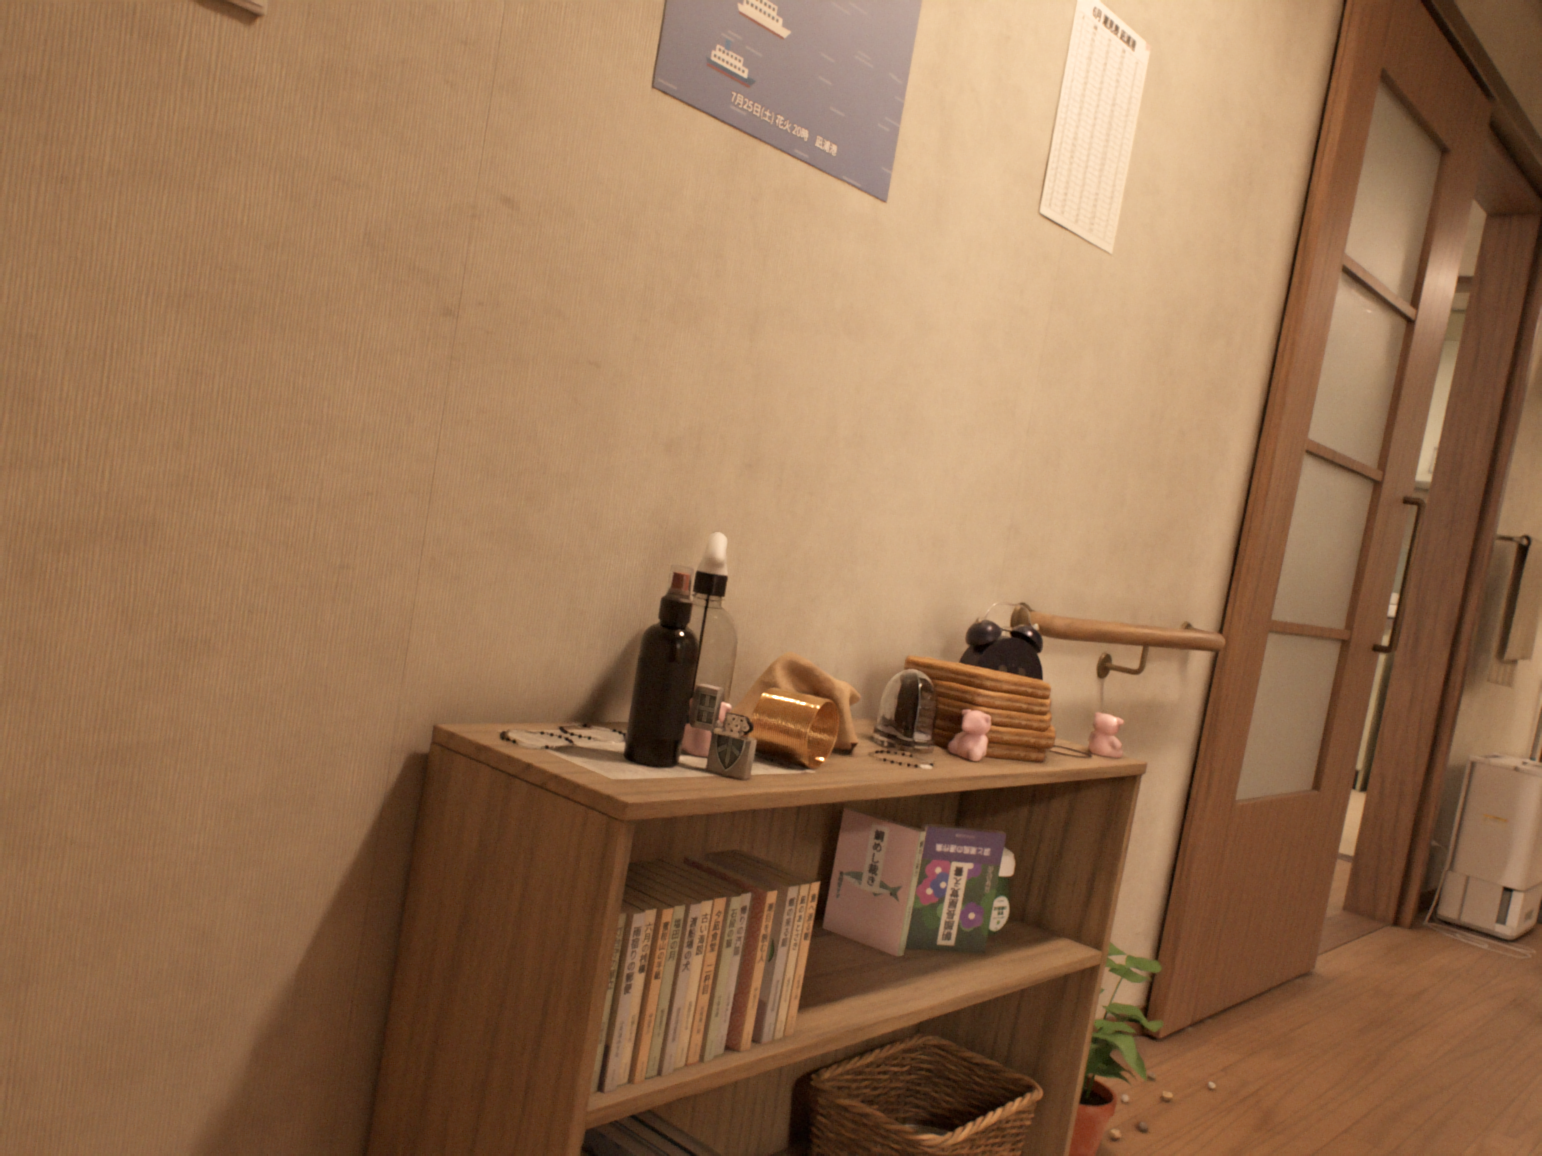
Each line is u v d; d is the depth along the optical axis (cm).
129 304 89.1
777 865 122.8
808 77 134.0
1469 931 370.3
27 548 87.1
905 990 137.5
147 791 96.0
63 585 89.2
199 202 91.4
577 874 99.1
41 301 85.1
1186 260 203.3
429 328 106.6
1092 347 186.5
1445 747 358.0
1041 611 188.9
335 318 100.4
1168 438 209.5
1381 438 278.2
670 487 129.8
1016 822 172.4
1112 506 199.4
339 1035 112.2
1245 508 237.5
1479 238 429.2
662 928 104.2
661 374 126.3
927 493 162.7
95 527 90.0
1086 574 197.1
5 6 80.7
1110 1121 201.8
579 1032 98.0
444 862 110.2
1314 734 279.6
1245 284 220.8
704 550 135.0
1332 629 271.8
